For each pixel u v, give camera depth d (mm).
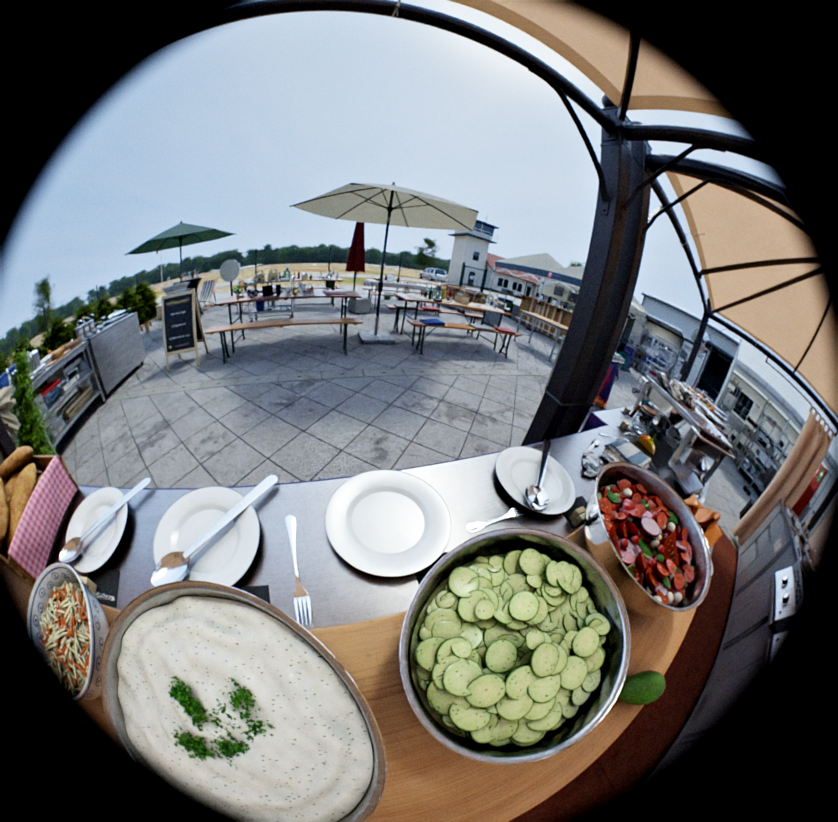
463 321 6680
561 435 1014
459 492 502
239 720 57
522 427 2413
